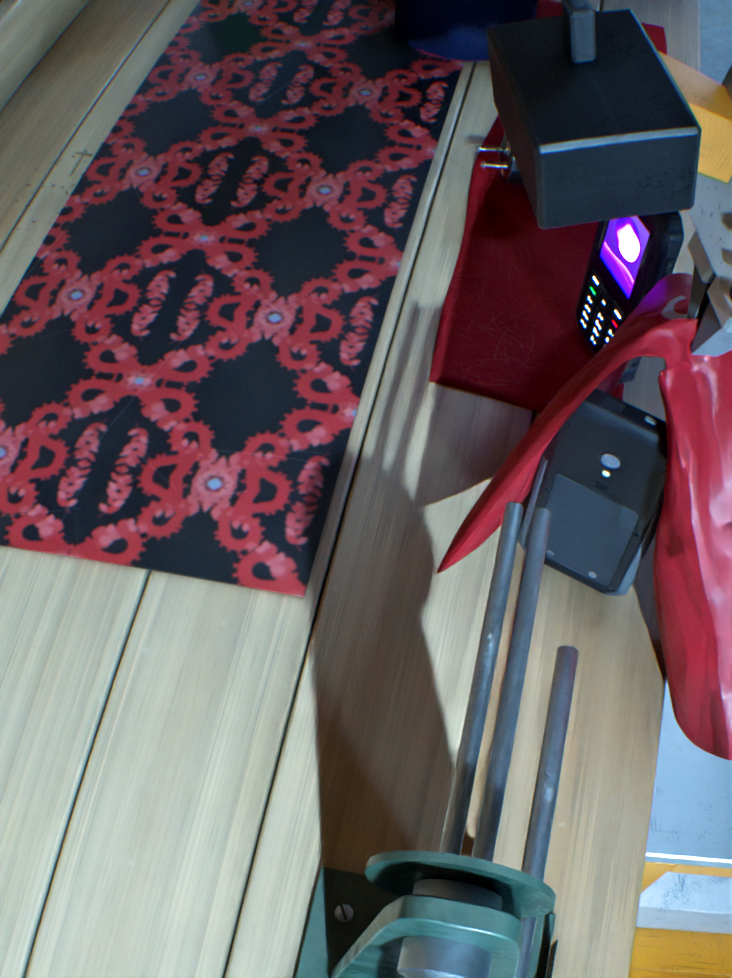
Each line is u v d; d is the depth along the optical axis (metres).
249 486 0.536
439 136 0.639
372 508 0.536
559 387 0.567
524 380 0.568
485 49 0.661
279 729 0.495
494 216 0.614
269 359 0.565
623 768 0.495
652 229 0.457
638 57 0.239
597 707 0.505
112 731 0.491
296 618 0.514
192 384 0.557
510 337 0.578
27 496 0.530
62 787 0.482
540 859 0.422
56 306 0.576
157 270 0.587
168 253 0.592
